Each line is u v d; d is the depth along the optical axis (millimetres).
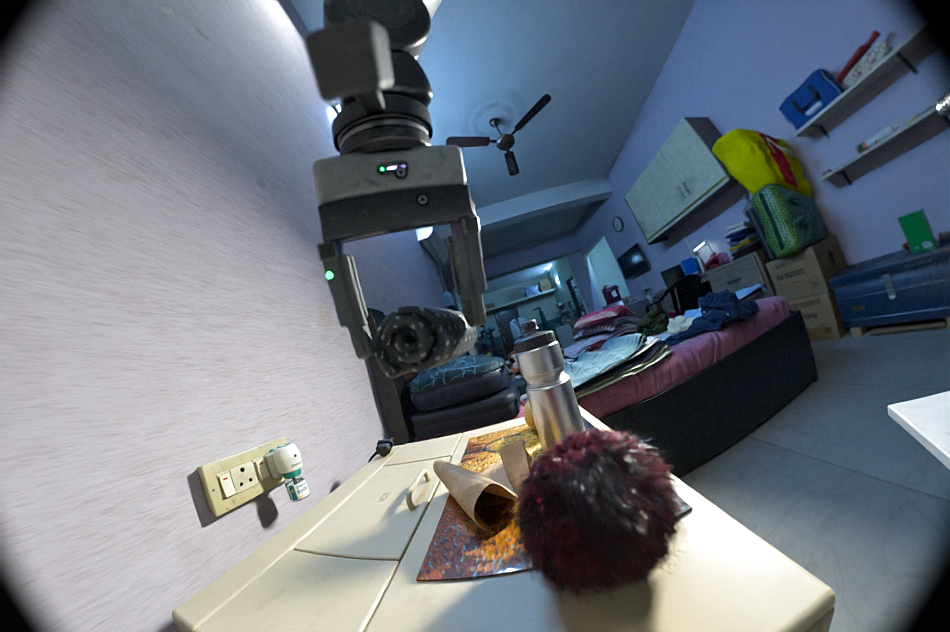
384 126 108
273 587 116
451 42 1169
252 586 111
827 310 656
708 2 662
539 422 315
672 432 644
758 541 62
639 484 100
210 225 330
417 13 89
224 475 222
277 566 145
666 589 71
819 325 717
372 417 748
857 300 478
